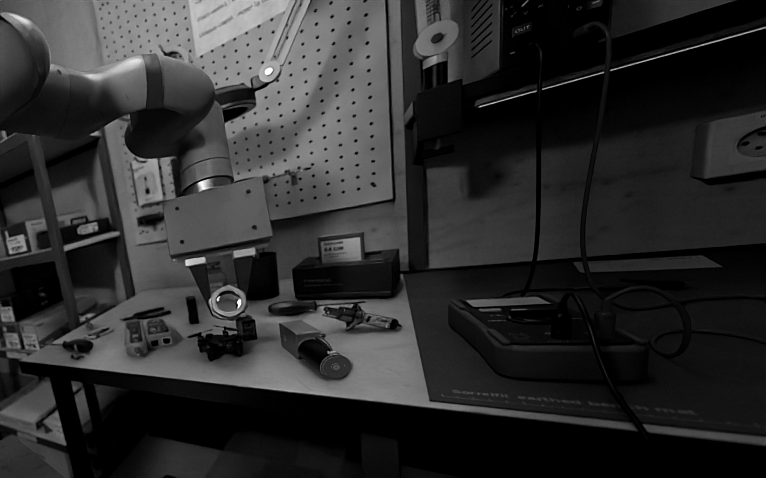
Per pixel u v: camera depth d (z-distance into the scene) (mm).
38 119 442
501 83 462
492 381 358
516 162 630
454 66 644
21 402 1508
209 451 934
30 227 1044
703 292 421
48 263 1479
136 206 1119
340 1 700
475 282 608
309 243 866
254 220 492
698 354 328
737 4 356
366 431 442
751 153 486
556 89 583
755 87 483
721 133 488
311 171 807
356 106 729
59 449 1215
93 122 459
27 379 1787
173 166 976
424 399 358
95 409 1040
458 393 352
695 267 482
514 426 311
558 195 612
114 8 986
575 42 427
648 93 533
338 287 679
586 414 293
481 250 687
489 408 326
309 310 668
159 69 428
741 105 492
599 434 282
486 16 493
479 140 650
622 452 277
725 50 489
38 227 1068
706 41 377
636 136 549
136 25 962
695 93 510
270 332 611
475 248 692
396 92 700
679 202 542
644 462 271
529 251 650
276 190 862
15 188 1478
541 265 612
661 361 330
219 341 554
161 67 433
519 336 357
